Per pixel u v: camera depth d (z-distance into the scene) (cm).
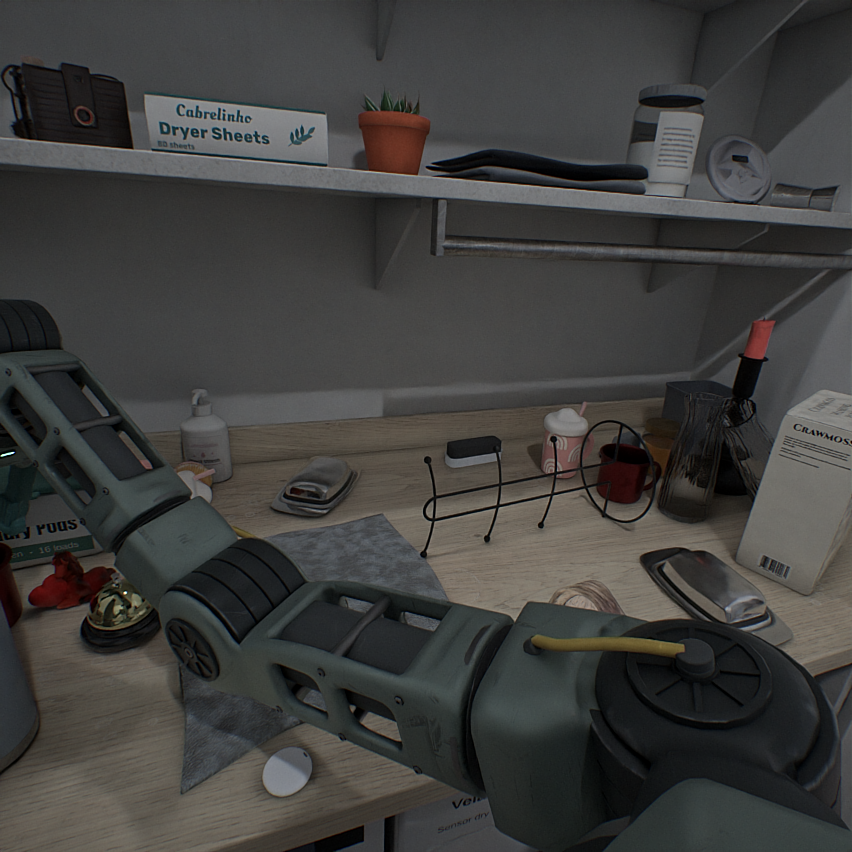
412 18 77.6
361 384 96.9
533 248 66.8
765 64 99.6
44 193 71.0
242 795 41.2
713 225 92.6
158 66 69.9
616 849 13.5
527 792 23.6
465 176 69.6
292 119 60.3
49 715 46.5
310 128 61.1
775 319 102.3
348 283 89.1
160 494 40.5
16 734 41.6
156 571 37.5
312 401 94.9
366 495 85.7
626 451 92.5
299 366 91.7
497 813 25.3
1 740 40.5
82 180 71.8
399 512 81.5
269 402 92.4
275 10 71.8
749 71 99.0
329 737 46.2
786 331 100.3
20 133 58.7
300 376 92.4
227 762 43.1
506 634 28.4
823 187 84.2
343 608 36.0
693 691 21.1
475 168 65.4
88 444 40.8
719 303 114.5
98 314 78.5
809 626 63.3
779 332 101.7
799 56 94.4
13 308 42.4
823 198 83.5
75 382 45.4
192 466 79.2
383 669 30.3
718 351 115.6
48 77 55.8
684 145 74.7
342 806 41.0
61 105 57.2
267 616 36.3
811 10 87.4
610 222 101.3
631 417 120.2
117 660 52.4
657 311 113.3
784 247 99.5
